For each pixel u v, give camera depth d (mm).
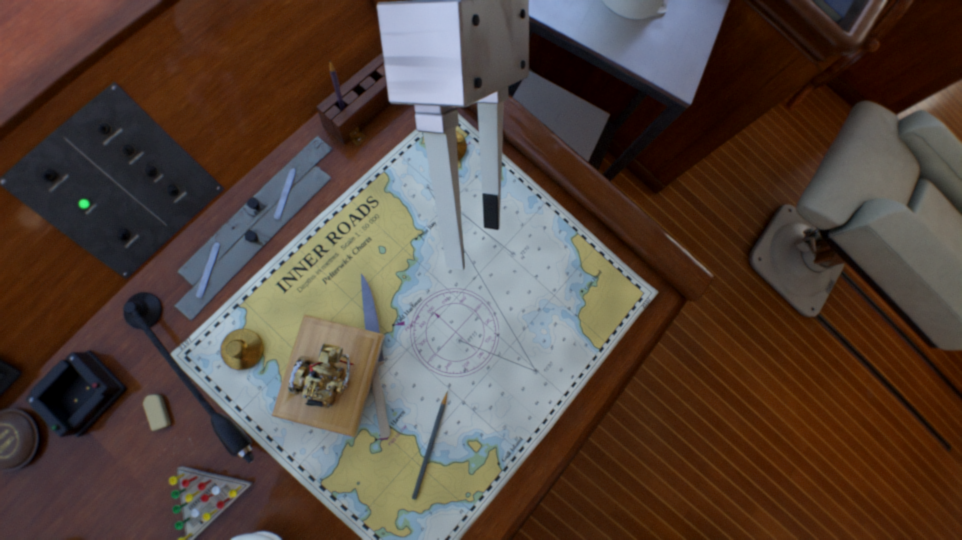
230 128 686
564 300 764
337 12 733
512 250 767
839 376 1840
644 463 1624
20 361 588
